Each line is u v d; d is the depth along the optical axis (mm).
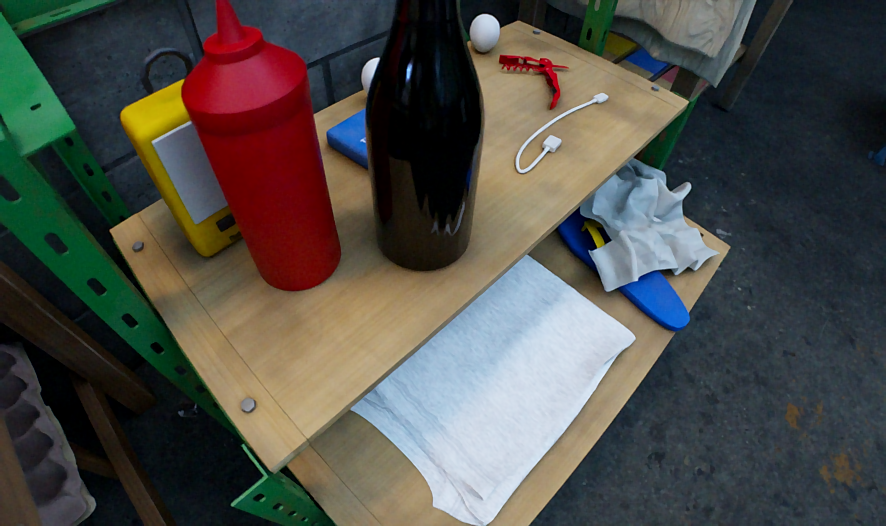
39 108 238
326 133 488
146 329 353
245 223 319
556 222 443
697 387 811
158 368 389
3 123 427
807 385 811
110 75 485
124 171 573
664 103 586
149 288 383
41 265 551
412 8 238
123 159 566
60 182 511
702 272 642
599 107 569
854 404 785
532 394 517
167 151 303
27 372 488
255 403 326
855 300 940
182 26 514
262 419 319
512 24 709
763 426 762
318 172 316
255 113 242
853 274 989
